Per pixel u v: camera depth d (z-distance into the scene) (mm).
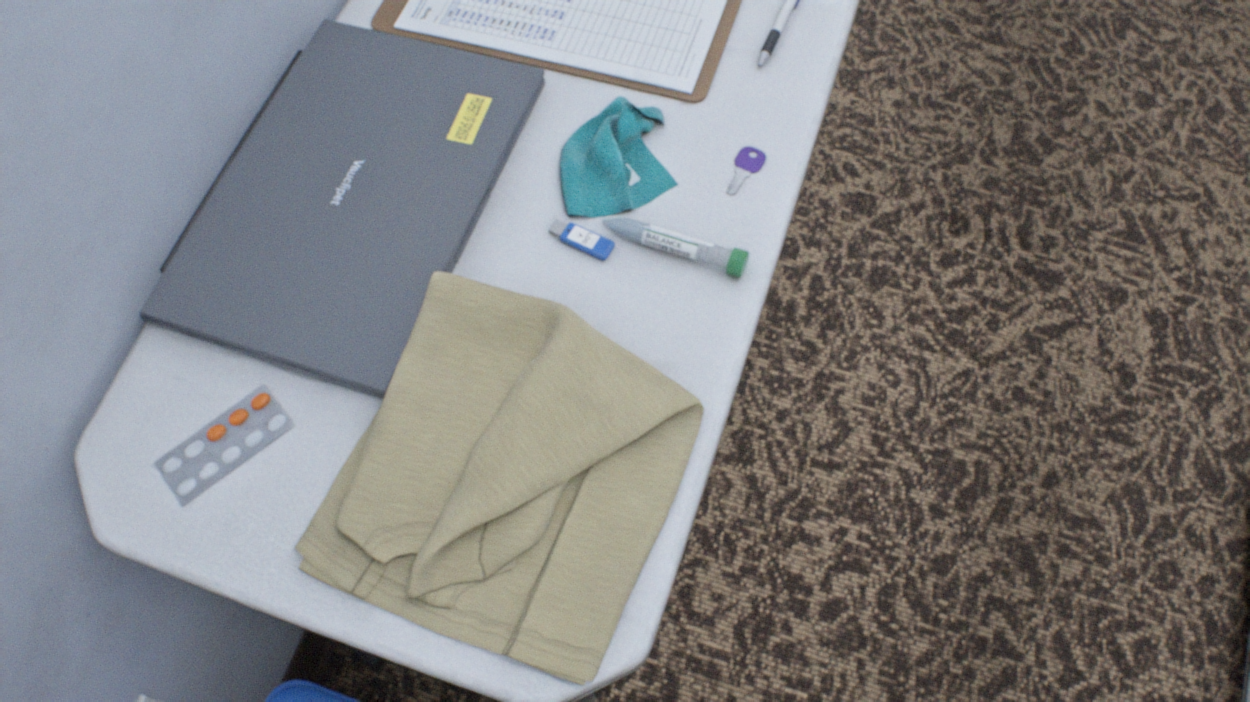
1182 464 1489
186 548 694
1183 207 1697
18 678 750
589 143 843
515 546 676
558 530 694
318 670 1363
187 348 764
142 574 890
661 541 694
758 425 1527
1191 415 1524
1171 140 1762
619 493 701
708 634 1390
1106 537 1441
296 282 766
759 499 1475
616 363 720
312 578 685
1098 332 1590
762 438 1517
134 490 714
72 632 807
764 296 784
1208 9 1910
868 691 1352
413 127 830
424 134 827
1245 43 1870
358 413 739
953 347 1581
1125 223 1682
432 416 712
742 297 778
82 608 813
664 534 696
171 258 779
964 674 1360
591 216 811
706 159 836
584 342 719
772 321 1604
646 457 713
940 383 1554
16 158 610
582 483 700
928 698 1346
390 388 714
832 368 1567
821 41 893
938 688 1352
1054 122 1779
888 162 1740
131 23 674
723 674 1366
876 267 1647
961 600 1405
